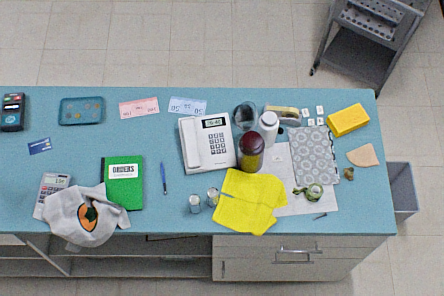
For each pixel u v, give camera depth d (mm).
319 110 1928
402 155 2859
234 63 3135
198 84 3060
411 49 3202
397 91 3056
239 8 3338
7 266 2449
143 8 3327
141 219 1731
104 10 3315
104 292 2494
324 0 3379
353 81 3085
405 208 2469
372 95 1973
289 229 1721
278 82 3074
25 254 2155
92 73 3087
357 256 2013
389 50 3024
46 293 2488
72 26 3251
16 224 1717
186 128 1786
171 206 1754
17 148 1848
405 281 2538
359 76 2905
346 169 1805
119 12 3309
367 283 2531
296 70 3117
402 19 2392
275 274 2314
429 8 3359
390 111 2991
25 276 2444
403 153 2865
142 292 2496
